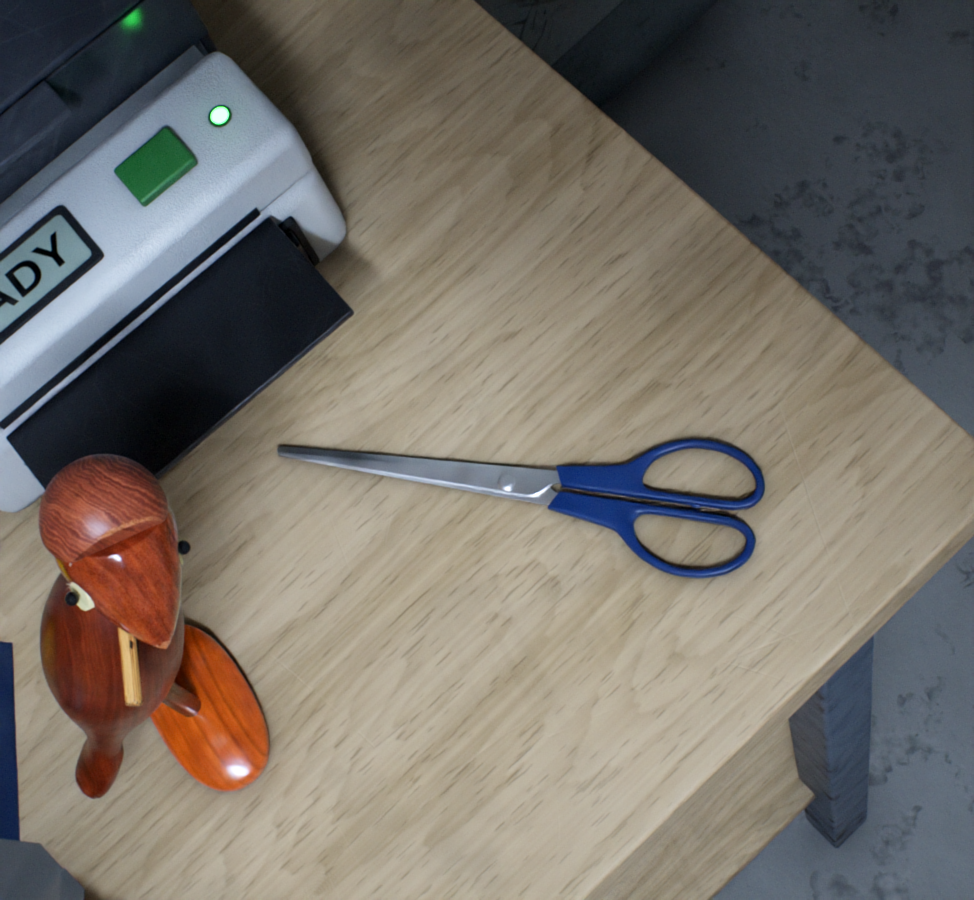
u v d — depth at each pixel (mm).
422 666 671
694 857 1283
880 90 1681
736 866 1276
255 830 663
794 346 684
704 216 707
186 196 642
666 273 702
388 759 662
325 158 744
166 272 653
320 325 652
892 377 674
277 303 658
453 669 669
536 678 662
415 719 665
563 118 730
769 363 684
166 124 653
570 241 713
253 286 661
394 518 691
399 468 693
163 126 653
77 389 661
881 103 1676
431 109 742
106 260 640
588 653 662
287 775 667
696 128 1701
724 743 643
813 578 656
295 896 653
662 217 710
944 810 1474
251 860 660
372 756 664
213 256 671
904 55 1687
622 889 1285
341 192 737
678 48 1730
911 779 1486
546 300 707
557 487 683
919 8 1700
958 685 1503
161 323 663
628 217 712
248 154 644
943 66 1677
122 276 640
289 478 703
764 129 1688
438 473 689
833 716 971
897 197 1645
